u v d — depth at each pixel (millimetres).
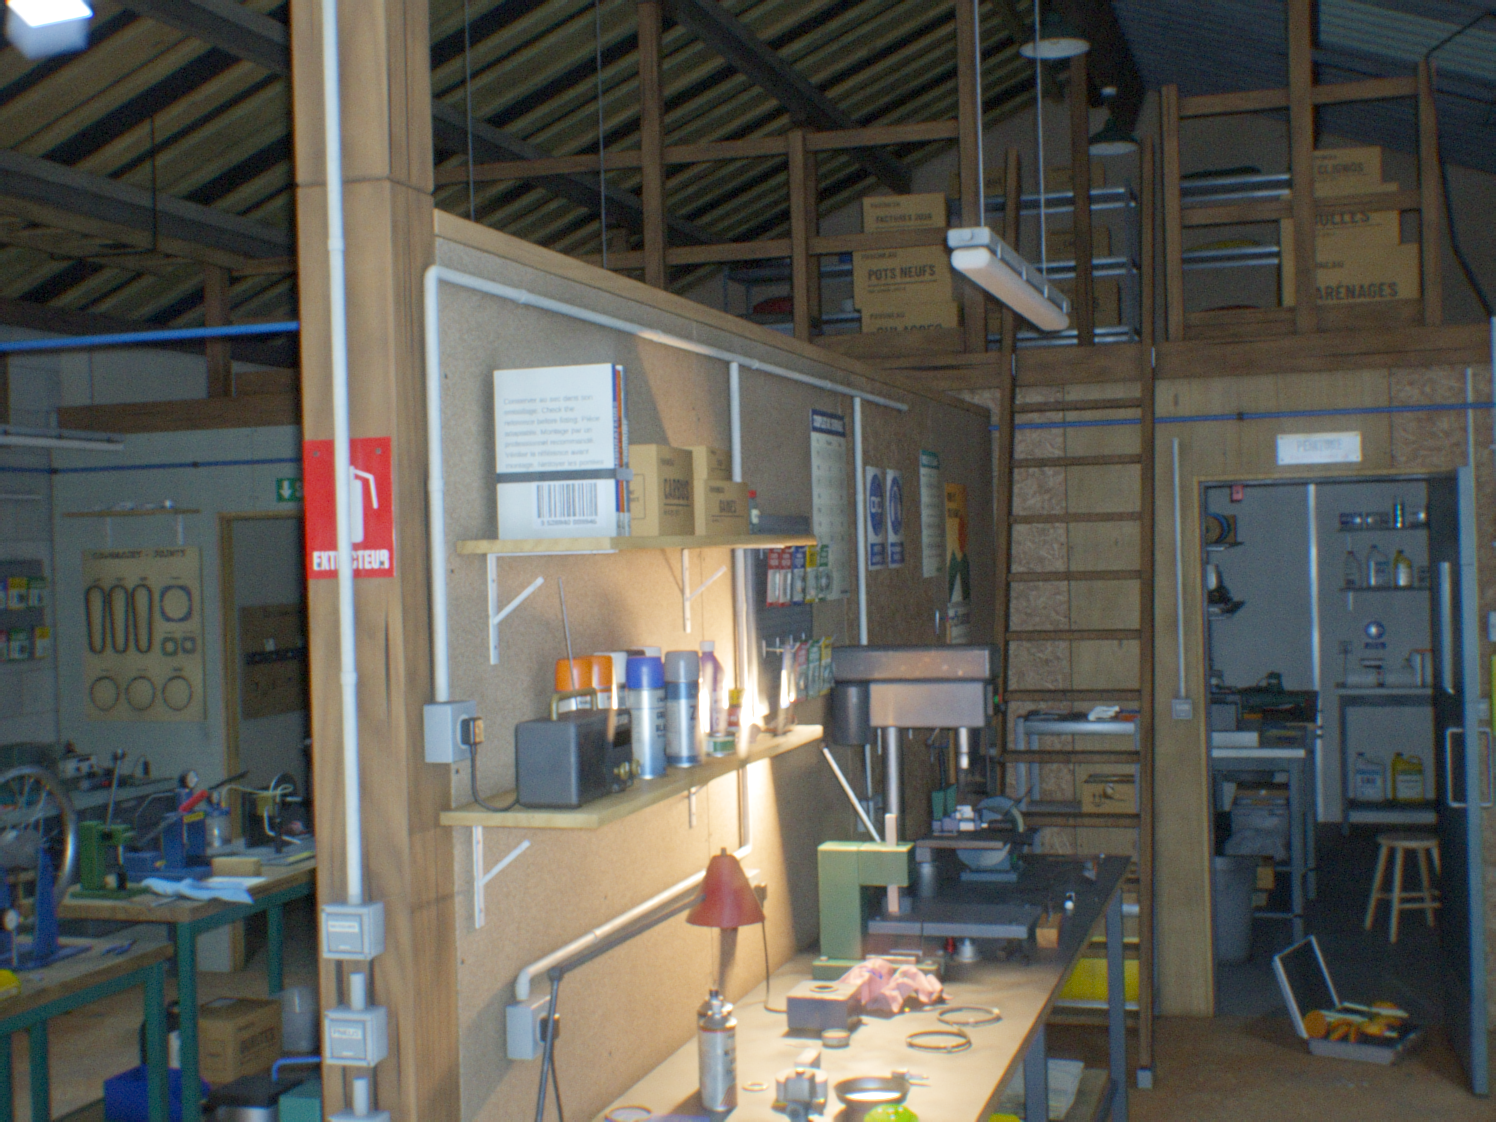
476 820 2727
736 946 4086
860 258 7790
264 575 10456
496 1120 2901
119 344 9247
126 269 7816
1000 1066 3518
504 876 2953
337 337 2637
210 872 5881
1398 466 6974
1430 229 6931
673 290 13010
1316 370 7028
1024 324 12480
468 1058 2813
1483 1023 6086
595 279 3393
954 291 7704
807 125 10243
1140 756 6633
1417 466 6954
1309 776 9450
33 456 8608
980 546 7117
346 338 2663
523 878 3022
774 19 9132
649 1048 3554
